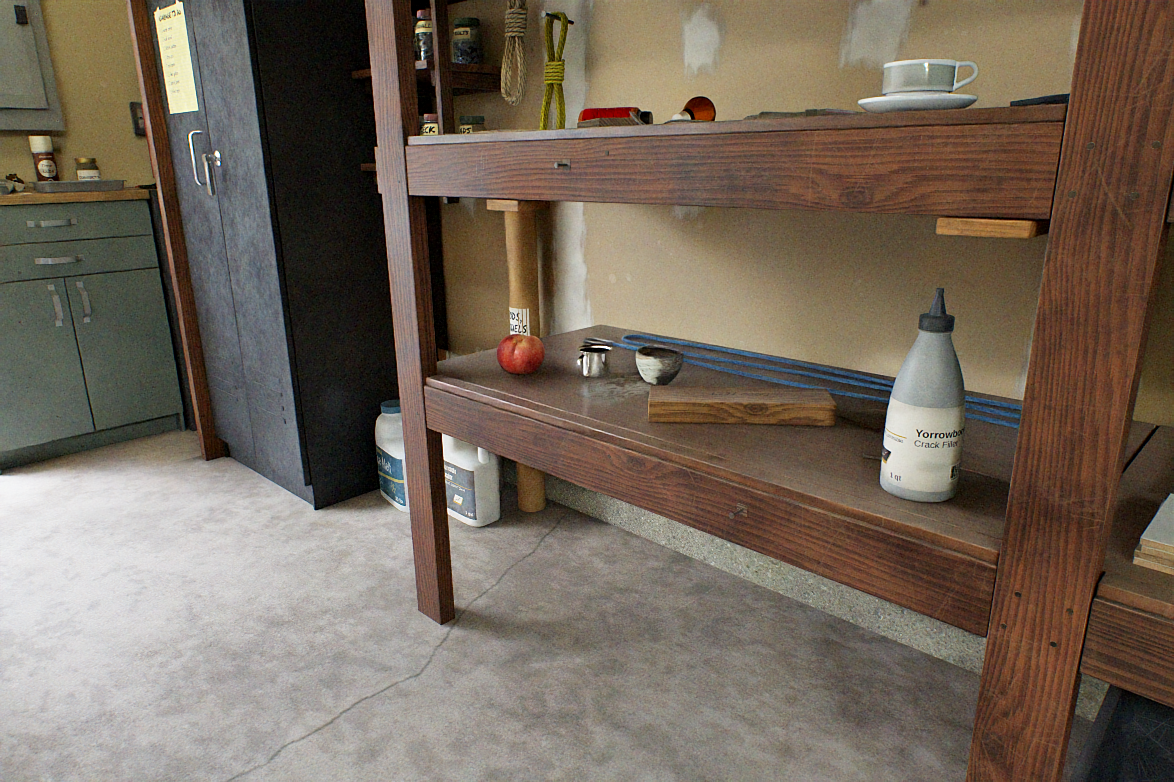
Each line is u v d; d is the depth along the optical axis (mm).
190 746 1385
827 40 1481
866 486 1027
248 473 2596
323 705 1484
